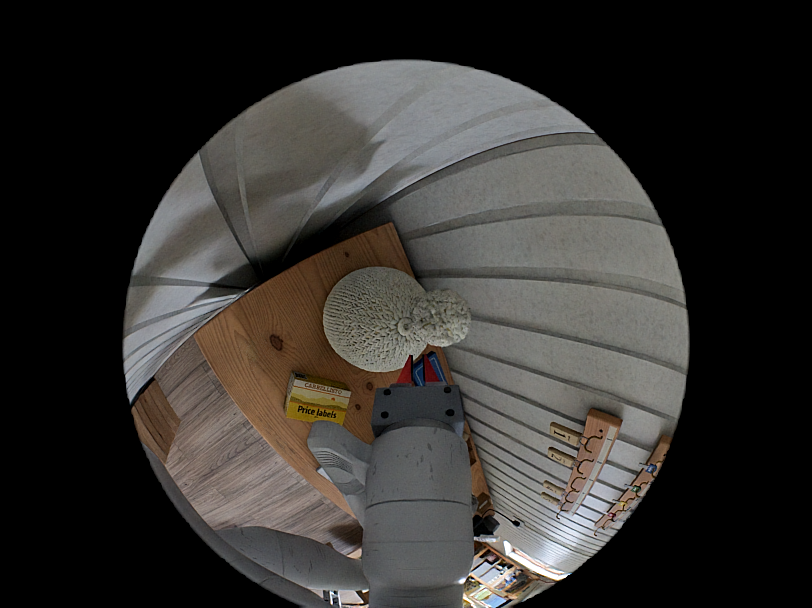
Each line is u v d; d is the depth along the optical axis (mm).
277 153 81
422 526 101
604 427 260
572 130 105
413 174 288
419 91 66
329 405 417
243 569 56
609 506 297
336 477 165
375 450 156
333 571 170
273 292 371
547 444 444
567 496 375
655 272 127
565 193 183
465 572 82
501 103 78
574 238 209
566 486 439
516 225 268
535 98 57
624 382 226
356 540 1757
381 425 178
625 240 149
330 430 148
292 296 391
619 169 95
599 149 99
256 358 375
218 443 1049
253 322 361
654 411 179
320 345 435
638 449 213
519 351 394
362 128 106
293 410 383
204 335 313
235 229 174
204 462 985
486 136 161
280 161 92
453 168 289
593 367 271
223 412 1062
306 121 63
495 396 529
